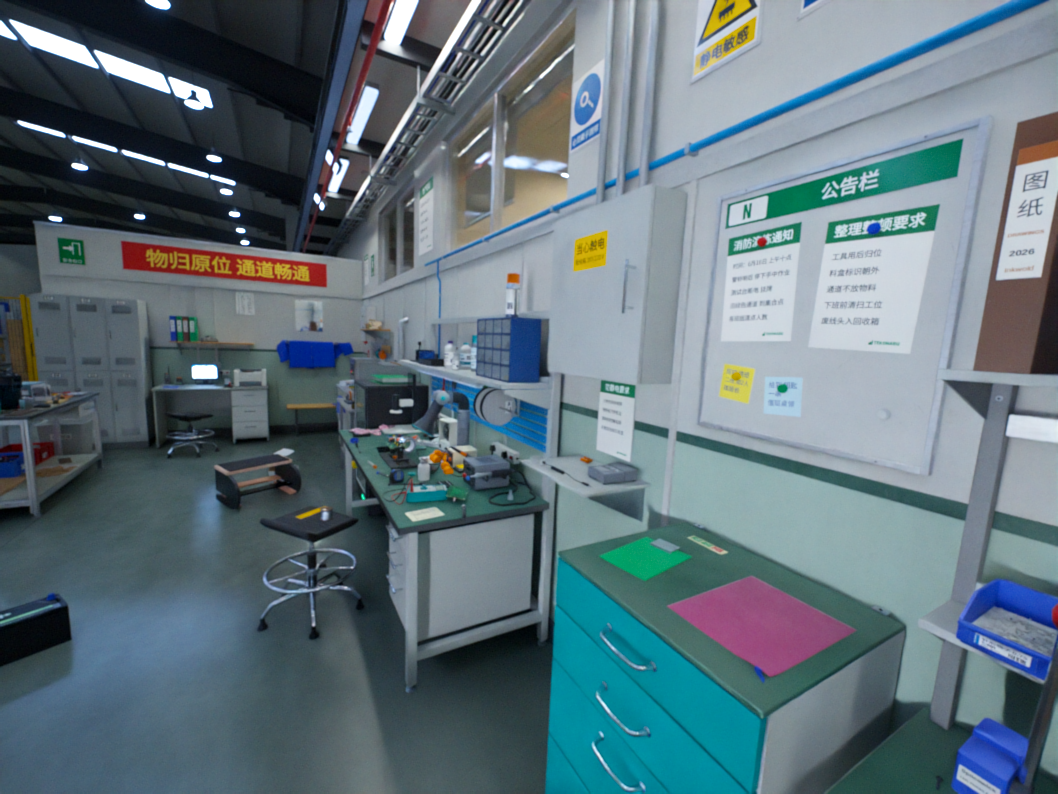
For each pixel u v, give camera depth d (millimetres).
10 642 1964
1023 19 789
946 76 868
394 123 4205
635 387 1671
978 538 816
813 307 1096
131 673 1941
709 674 787
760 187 1202
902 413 946
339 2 4475
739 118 1271
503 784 1528
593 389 1901
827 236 1063
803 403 1124
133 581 2634
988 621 738
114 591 2528
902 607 970
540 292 2257
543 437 2165
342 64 3545
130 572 2728
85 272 5340
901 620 972
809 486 1133
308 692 1881
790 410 1153
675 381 1491
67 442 4657
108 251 5426
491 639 2265
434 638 2254
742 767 735
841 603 1019
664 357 1489
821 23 1076
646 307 1420
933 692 880
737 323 1278
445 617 1986
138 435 5472
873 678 900
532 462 1815
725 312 1311
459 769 1575
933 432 899
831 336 1062
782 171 1169
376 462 2643
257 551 3056
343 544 3213
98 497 3873
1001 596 781
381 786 1503
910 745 827
